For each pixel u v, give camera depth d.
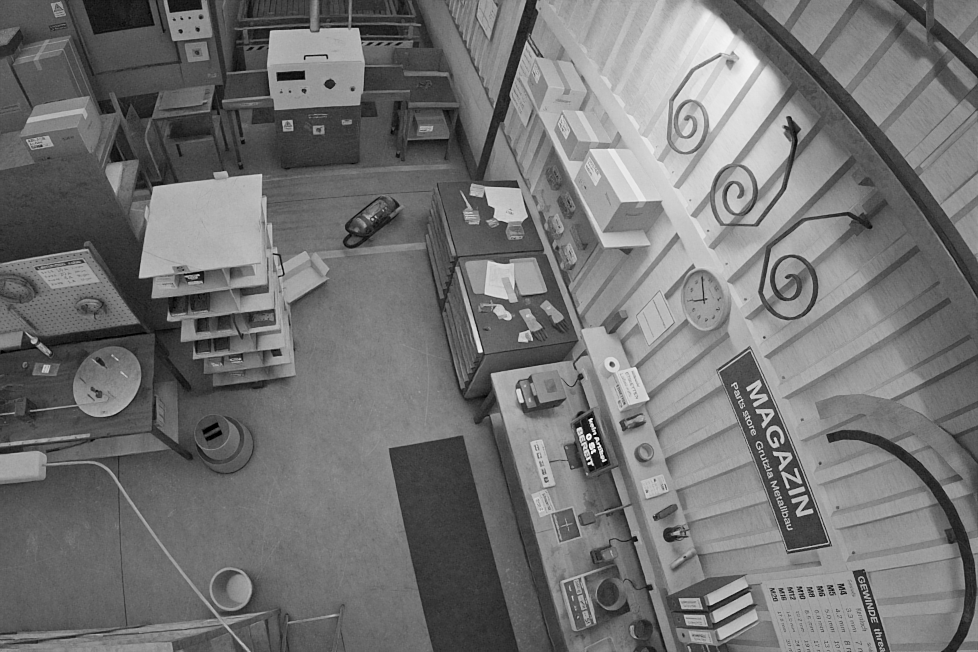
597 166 2.358
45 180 2.030
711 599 1.878
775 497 1.811
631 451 2.494
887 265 1.271
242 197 2.510
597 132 2.619
